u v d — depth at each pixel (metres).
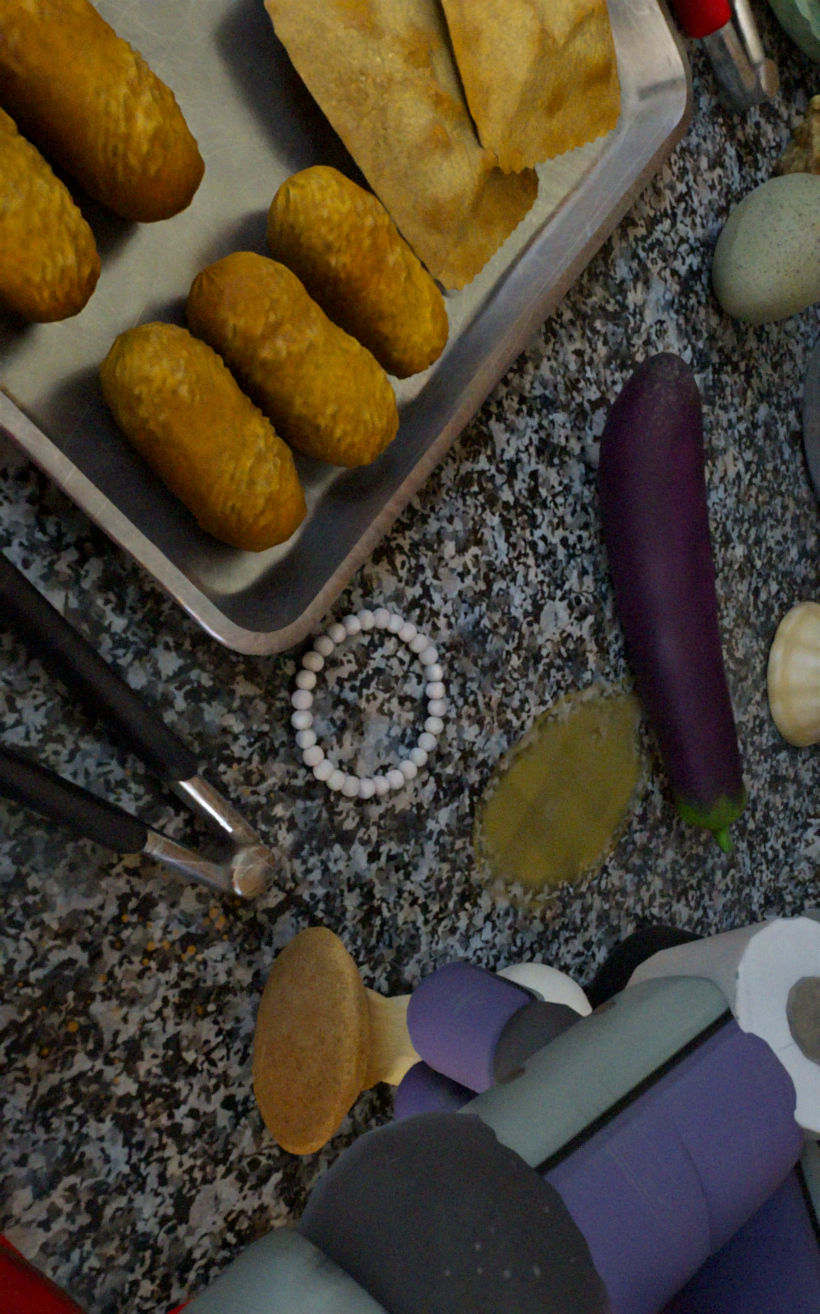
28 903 0.262
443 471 0.351
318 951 0.285
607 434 0.378
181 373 0.243
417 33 0.292
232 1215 0.310
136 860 0.281
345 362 0.274
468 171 0.313
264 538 0.270
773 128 0.481
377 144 0.300
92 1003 0.275
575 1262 0.058
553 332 0.385
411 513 0.342
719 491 0.468
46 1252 0.270
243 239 0.291
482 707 0.370
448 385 0.333
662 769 0.450
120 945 0.280
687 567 0.384
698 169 0.442
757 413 0.486
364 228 0.277
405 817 0.348
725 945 0.078
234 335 0.261
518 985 0.121
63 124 0.229
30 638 0.238
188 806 0.279
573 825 0.409
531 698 0.388
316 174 0.274
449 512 0.354
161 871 0.287
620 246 0.409
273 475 0.261
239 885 0.277
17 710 0.257
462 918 0.370
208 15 0.280
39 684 0.260
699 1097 0.067
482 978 0.122
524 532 0.380
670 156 0.428
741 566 0.484
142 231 0.270
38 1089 0.266
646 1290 0.061
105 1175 0.280
